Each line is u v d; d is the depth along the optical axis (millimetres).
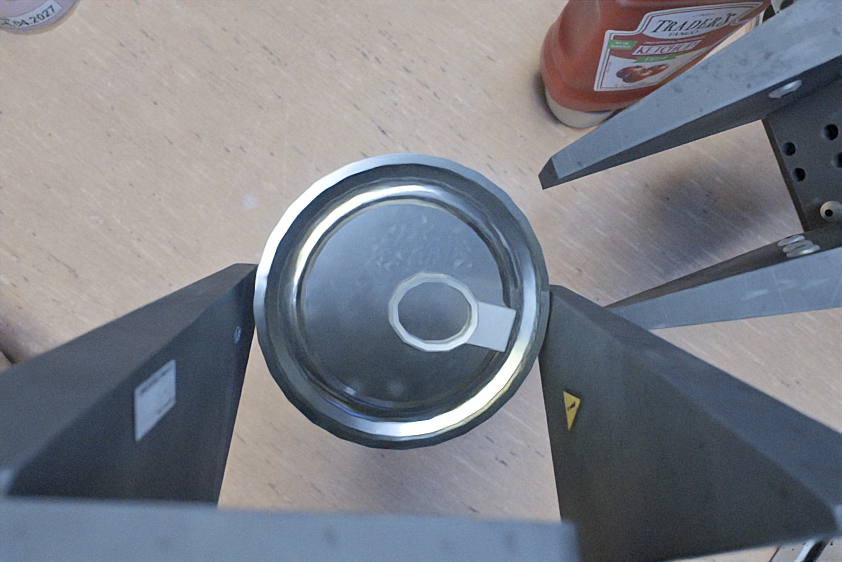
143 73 323
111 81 322
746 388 79
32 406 57
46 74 322
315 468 316
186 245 320
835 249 102
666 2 190
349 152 324
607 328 104
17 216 318
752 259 128
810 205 142
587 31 231
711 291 115
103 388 62
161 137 322
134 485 70
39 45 322
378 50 327
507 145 326
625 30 214
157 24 324
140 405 69
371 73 326
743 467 62
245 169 322
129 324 84
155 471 77
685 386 77
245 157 322
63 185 319
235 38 325
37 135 320
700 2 191
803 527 53
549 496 318
